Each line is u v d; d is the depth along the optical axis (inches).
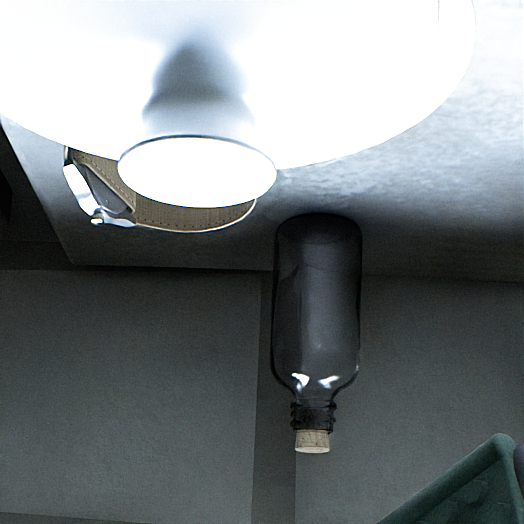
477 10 9.60
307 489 18.63
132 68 5.99
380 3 5.69
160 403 18.92
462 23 5.99
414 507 3.93
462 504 3.70
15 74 7.02
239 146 5.97
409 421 18.64
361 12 5.69
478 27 9.91
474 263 17.35
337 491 18.58
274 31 5.65
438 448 18.55
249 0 5.45
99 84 6.26
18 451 19.02
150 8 5.53
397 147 12.97
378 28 5.87
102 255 18.19
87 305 19.25
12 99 7.47
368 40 5.93
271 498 18.73
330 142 7.95
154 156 6.19
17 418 19.09
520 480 3.52
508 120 11.86
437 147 12.87
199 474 18.70
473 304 18.81
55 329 19.24
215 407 18.83
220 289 19.10
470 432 18.54
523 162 13.02
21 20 6.03
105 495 18.79
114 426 18.93
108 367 19.07
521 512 3.42
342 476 18.61
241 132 6.05
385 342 18.84
